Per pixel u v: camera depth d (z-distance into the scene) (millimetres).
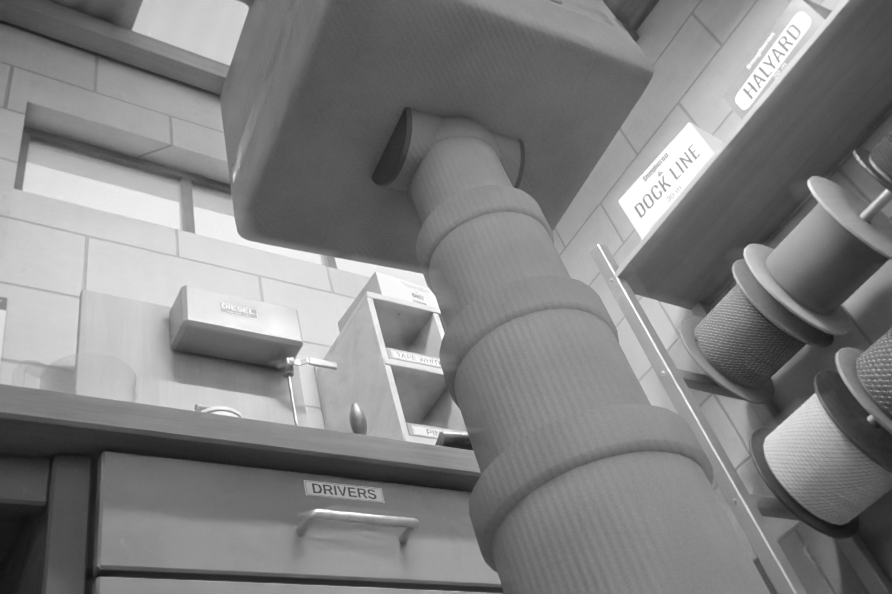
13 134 2330
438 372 2008
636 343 2877
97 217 2261
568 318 669
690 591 500
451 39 832
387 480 1164
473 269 734
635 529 528
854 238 1981
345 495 1101
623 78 914
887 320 2167
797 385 2337
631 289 2448
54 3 2743
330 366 1958
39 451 958
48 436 945
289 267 2519
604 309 709
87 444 969
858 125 2289
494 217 768
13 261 2011
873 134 2315
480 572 1123
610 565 517
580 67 891
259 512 1017
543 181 982
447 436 1238
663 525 530
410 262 1016
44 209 2184
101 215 2274
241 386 1890
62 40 2739
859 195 2309
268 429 1075
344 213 942
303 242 955
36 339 1884
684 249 2448
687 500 550
